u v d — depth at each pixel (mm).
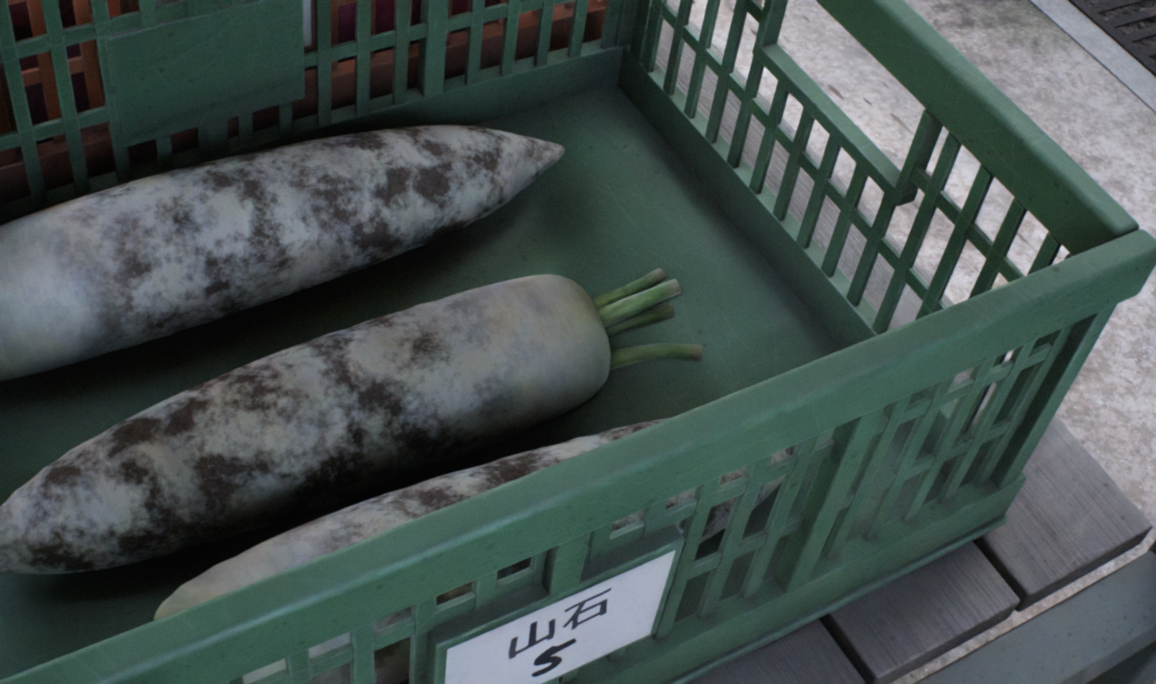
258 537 623
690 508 507
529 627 491
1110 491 718
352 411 599
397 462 616
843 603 641
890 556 637
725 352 728
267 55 702
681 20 771
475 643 478
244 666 404
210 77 693
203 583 538
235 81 703
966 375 758
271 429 587
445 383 614
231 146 738
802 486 679
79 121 671
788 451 651
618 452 445
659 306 682
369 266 736
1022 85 1273
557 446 605
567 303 645
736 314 746
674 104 805
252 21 682
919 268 807
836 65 1254
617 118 836
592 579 491
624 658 574
